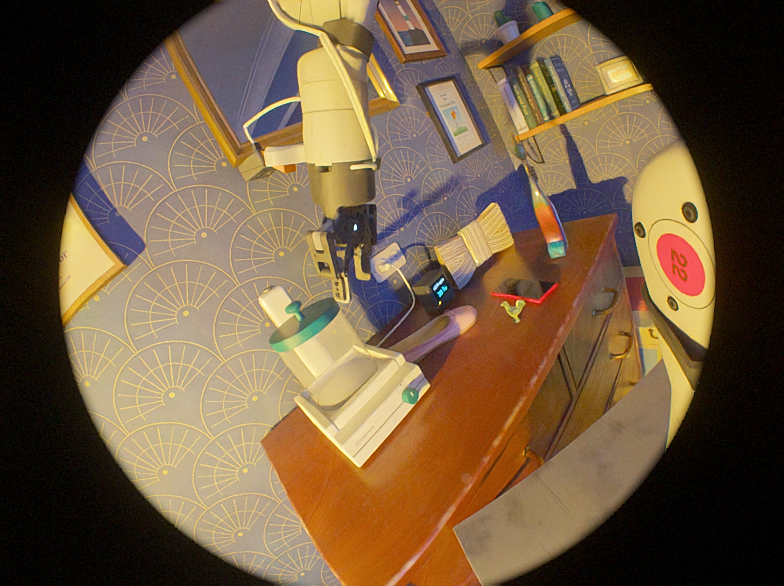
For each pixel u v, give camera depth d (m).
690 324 0.103
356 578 0.281
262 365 0.695
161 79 0.581
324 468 0.478
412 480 0.379
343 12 0.232
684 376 0.119
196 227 0.629
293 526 0.697
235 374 0.658
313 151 0.281
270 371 0.705
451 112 1.150
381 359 0.582
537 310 0.574
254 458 0.663
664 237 0.100
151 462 0.532
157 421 0.553
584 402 0.596
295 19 0.233
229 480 0.624
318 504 0.412
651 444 0.253
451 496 0.331
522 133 1.138
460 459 0.373
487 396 0.449
